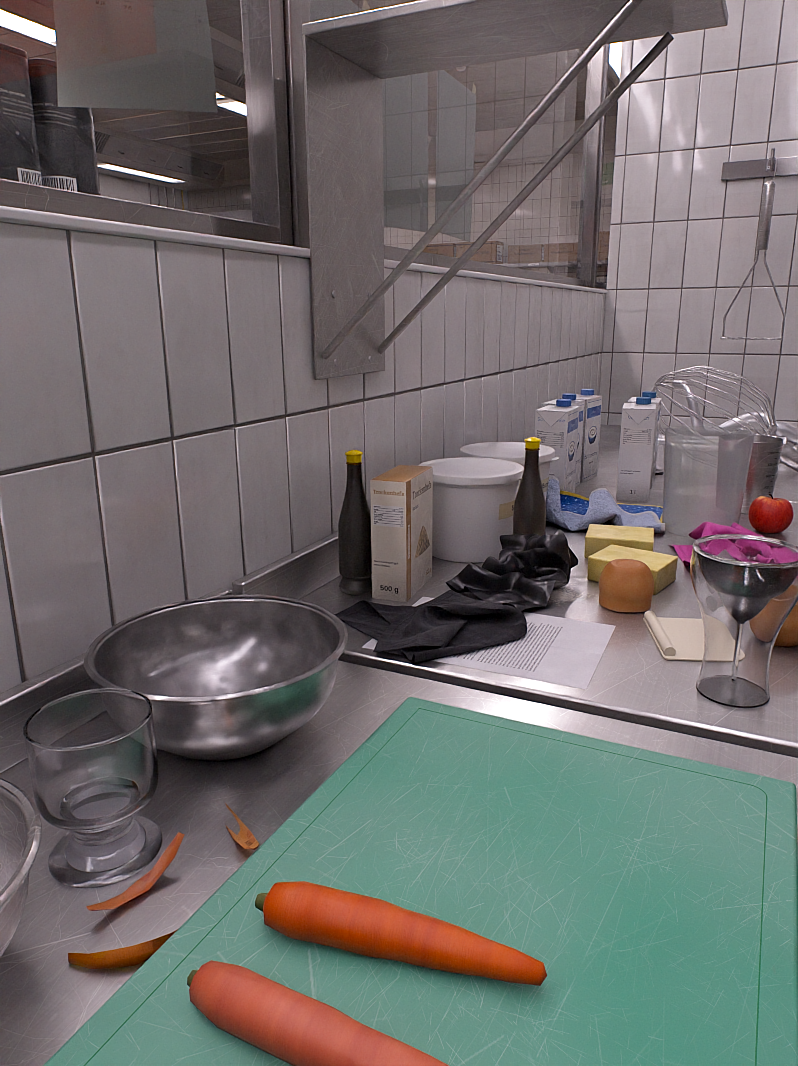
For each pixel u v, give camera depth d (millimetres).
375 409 1190
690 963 416
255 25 975
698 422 2202
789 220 2308
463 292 1457
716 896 464
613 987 401
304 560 1012
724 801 554
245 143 9261
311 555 1026
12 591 644
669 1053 365
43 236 632
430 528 1073
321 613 735
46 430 655
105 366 705
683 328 2509
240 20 5439
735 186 2347
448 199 1576
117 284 707
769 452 1396
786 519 1282
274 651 770
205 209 10945
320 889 434
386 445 1238
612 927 441
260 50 981
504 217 1029
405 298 1241
